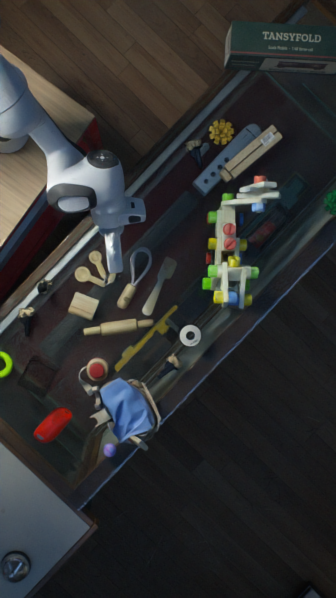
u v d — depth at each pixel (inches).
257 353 103.47
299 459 104.26
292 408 103.93
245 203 60.41
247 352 103.42
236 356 103.42
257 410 103.80
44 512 66.95
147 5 101.08
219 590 104.66
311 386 103.89
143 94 101.55
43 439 64.75
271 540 104.60
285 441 104.10
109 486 103.62
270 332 103.40
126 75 101.37
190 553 104.32
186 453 103.74
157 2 101.10
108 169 51.64
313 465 104.36
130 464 103.57
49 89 71.60
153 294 65.00
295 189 79.75
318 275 103.34
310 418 104.06
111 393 61.06
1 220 71.97
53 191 52.59
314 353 103.71
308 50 60.50
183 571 104.41
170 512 104.02
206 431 103.70
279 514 104.48
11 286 96.72
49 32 100.83
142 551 104.12
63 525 67.05
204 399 103.51
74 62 101.10
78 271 64.66
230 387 103.55
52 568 67.19
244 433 103.87
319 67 62.78
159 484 103.80
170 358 64.50
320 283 103.34
